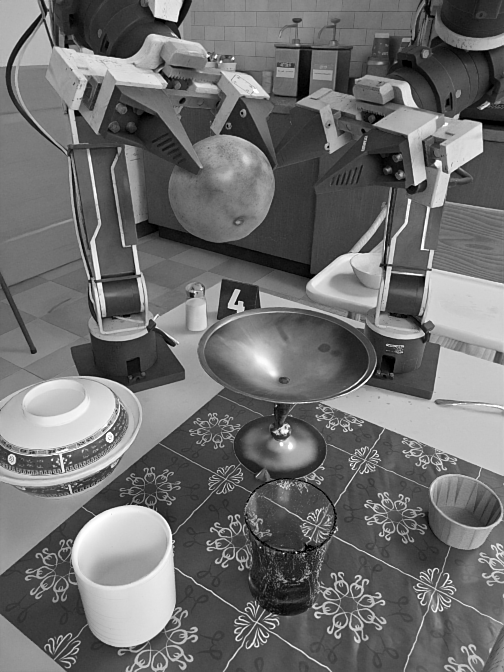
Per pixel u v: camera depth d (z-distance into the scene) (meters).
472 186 2.091
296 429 0.677
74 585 0.484
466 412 0.723
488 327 0.929
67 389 0.582
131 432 0.574
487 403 0.722
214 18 3.066
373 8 2.576
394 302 0.718
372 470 0.621
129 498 0.575
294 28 2.831
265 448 0.642
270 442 0.646
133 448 0.646
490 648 0.442
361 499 0.582
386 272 0.717
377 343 0.766
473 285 1.085
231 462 0.627
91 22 0.388
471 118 2.047
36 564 0.502
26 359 2.150
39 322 2.420
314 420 0.698
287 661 0.430
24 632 0.446
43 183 2.726
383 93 0.388
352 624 0.458
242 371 0.581
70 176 0.699
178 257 3.149
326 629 0.454
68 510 0.561
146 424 0.686
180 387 0.759
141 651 0.434
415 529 0.548
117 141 0.340
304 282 2.873
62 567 0.500
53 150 2.718
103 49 0.383
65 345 2.251
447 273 1.116
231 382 0.534
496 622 0.462
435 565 0.511
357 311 0.983
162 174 3.114
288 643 0.443
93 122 0.340
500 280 1.307
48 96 2.601
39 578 0.490
